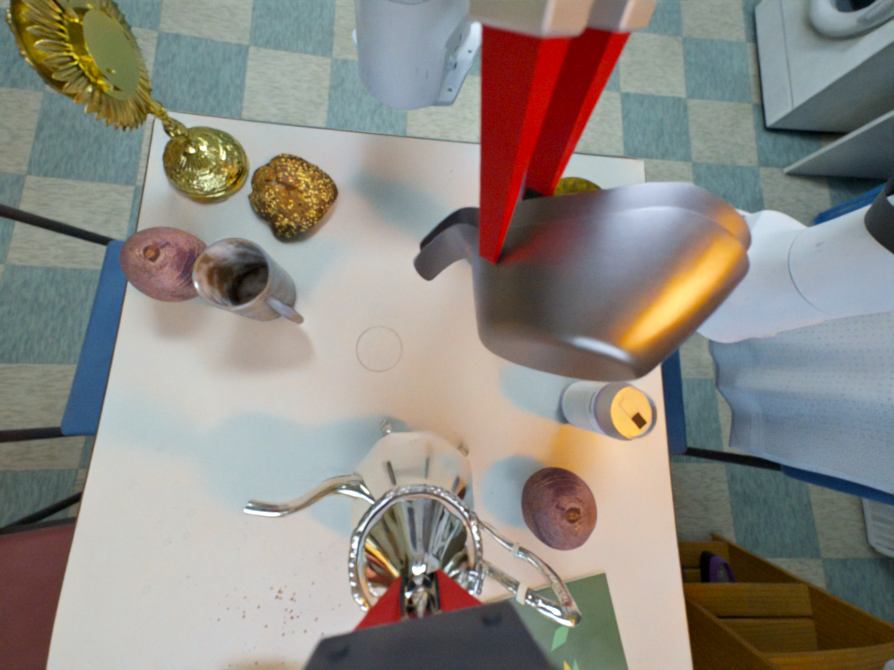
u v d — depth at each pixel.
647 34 1.571
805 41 1.420
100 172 1.200
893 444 0.482
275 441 0.440
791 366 0.598
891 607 1.262
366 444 0.452
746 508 1.262
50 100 1.222
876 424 0.498
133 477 0.417
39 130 1.201
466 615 0.117
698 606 0.836
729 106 1.556
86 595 0.394
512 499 0.461
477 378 0.482
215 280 0.407
